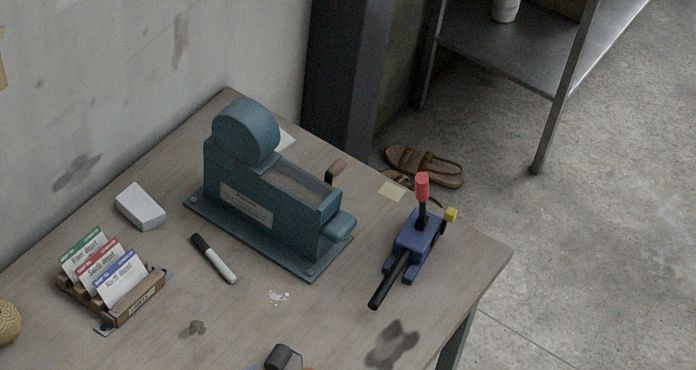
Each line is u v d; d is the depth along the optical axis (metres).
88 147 2.045
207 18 2.184
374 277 2.069
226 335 1.944
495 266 2.119
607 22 3.440
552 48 3.322
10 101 1.776
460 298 2.057
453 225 2.180
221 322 1.961
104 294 1.921
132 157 2.204
